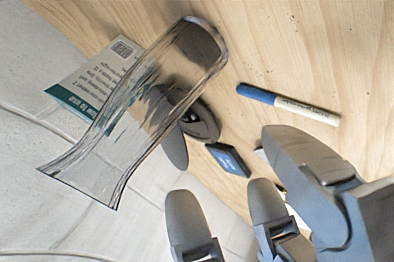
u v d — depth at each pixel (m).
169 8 0.241
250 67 0.279
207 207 0.848
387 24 0.189
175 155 0.366
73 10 0.297
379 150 0.323
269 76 0.281
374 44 0.208
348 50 0.221
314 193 0.075
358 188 0.071
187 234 0.112
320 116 0.290
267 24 0.226
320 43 0.225
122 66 0.288
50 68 0.362
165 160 0.666
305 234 0.861
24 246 0.359
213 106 0.374
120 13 0.269
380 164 0.348
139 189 0.578
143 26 0.277
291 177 0.084
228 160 0.482
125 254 0.520
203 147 0.525
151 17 0.260
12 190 0.340
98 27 0.311
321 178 0.079
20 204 0.348
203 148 0.530
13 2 0.326
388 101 0.253
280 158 0.088
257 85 0.301
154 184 0.628
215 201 0.888
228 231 0.967
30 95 0.344
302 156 0.086
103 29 0.310
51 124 0.370
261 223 0.150
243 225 1.067
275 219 0.153
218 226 0.907
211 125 0.377
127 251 0.526
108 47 0.286
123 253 0.514
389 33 0.195
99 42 0.344
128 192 0.542
